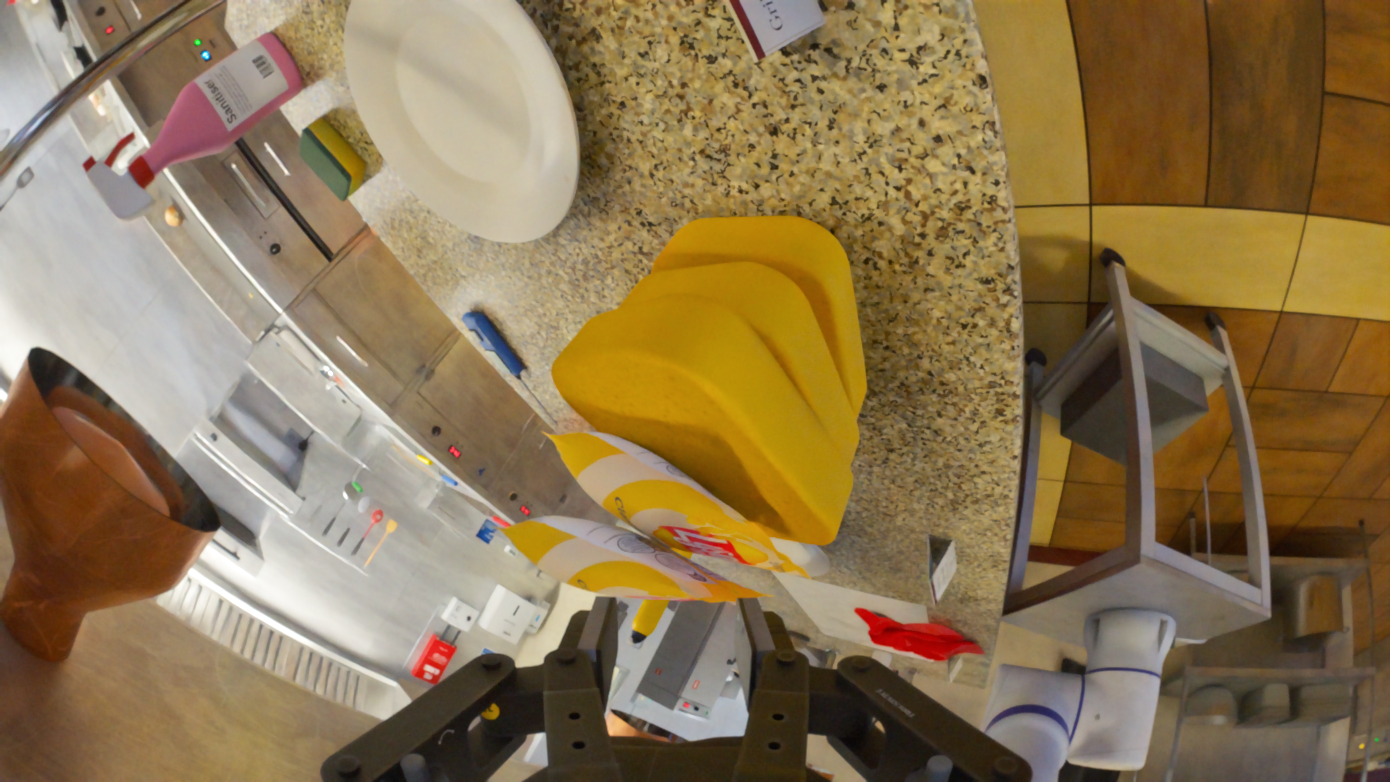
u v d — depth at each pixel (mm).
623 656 2584
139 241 1224
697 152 300
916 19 180
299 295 1435
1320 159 435
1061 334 1214
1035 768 488
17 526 75
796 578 934
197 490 231
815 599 1006
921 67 199
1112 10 562
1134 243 899
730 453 262
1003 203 235
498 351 650
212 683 233
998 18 707
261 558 1510
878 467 499
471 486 2049
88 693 100
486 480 2142
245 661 310
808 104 243
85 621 140
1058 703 615
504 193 392
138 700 139
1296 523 1070
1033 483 1058
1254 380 899
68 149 787
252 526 1700
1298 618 908
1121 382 875
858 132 244
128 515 127
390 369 1765
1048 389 1141
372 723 402
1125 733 522
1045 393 1156
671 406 247
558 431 848
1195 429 1147
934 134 224
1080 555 1941
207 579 1468
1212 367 790
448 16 262
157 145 259
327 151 421
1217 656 1251
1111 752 516
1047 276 1108
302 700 334
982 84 191
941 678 1225
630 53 257
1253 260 708
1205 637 599
